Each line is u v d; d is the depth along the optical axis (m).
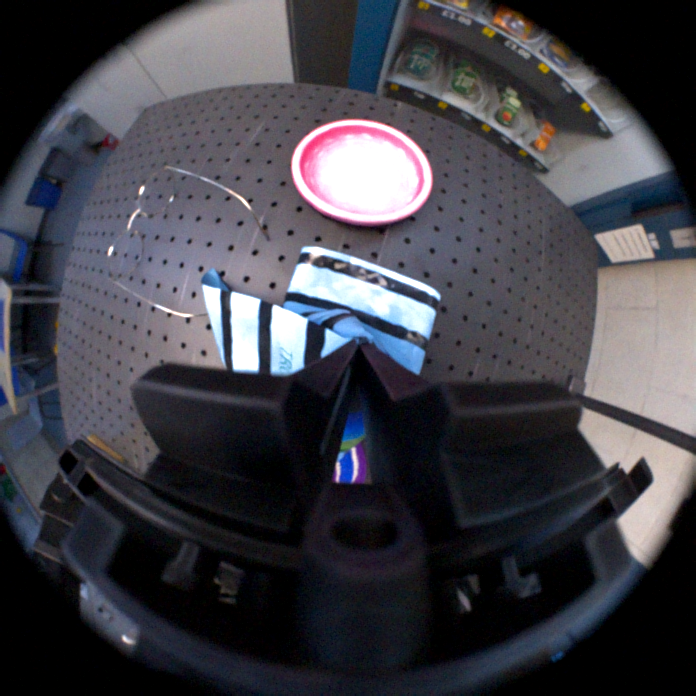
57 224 0.724
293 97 0.160
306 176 0.165
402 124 0.173
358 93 0.163
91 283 0.168
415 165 0.164
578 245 0.203
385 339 0.189
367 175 0.173
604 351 0.402
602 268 0.412
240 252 0.183
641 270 0.231
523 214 0.193
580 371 0.226
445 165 0.183
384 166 0.173
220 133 0.161
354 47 0.130
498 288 0.201
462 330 0.204
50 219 0.679
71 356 0.174
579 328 0.217
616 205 0.156
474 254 0.196
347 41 0.270
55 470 0.685
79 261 0.160
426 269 0.195
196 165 0.165
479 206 0.190
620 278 0.331
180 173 0.164
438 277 0.197
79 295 0.167
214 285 0.170
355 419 0.114
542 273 0.203
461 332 0.204
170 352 0.188
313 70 0.294
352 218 0.158
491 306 0.203
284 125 0.167
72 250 0.155
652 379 0.192
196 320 0.187
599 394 0.394
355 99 0.165
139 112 0.243
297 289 0.179
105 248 0.165
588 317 0.217
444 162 0.182
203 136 0.159
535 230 0.197
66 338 0.170
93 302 0.172
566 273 0.206
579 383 0.214
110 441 0.193
